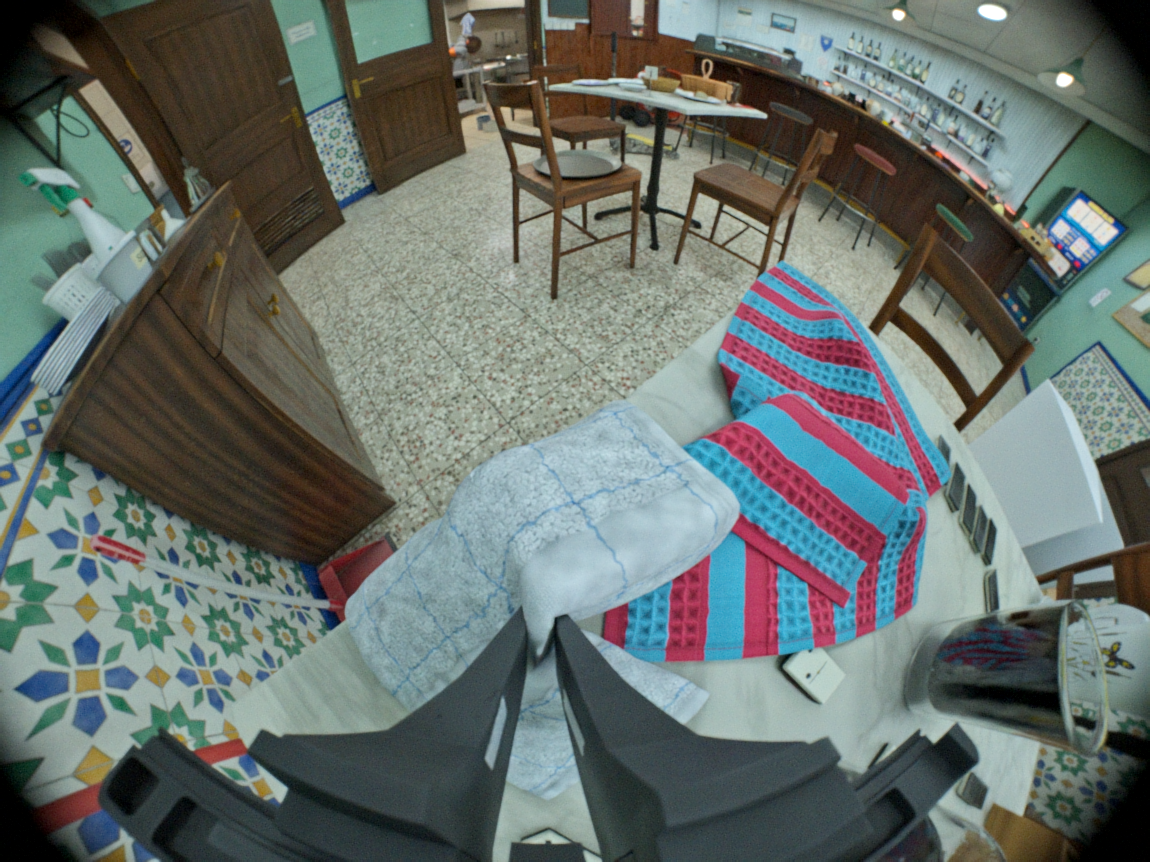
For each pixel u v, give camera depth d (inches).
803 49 64.20
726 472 6.84
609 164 41.60
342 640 5.85
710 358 9.40
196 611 10.47
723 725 4.91
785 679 5.25
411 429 41.63
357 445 33.84
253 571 20.90
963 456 7.33
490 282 54.73
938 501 6.72
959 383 14.60
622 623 6.18
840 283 56.53
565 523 4.16
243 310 18.29
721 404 8.66
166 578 9.07
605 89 35.71
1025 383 44.21
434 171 86.09
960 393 14.75
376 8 29.13
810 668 5.01
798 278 11.31
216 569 15.68
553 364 45.84
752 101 70.36
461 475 38.61
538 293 52.85
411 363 46.84
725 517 4.63
